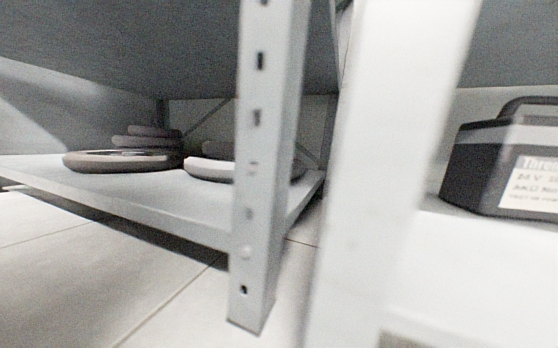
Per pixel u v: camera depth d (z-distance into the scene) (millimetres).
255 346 136
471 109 407
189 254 238
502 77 329
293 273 216
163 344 133
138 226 301
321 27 225
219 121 667
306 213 413
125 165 304
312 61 316
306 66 337
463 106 412
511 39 224
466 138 226
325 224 77
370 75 61
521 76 320
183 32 256
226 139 669
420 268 101
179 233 161
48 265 202
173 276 199
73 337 134
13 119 443
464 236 146
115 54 343
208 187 260
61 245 238
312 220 376
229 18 220
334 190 73
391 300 78
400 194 64
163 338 137
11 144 447
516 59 268
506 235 154
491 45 239
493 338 64
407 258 110
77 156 285
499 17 191
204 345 134
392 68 59
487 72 314
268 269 135
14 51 361
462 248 127
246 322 144
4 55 385
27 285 175
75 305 158
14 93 439
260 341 140
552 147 173
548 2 169
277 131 107
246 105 112
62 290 172
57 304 158
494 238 146
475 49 250
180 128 745
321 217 395
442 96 55
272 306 167
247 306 141
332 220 75
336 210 74
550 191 181
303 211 424
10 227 272
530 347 62
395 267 69
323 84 427
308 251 264
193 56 328
